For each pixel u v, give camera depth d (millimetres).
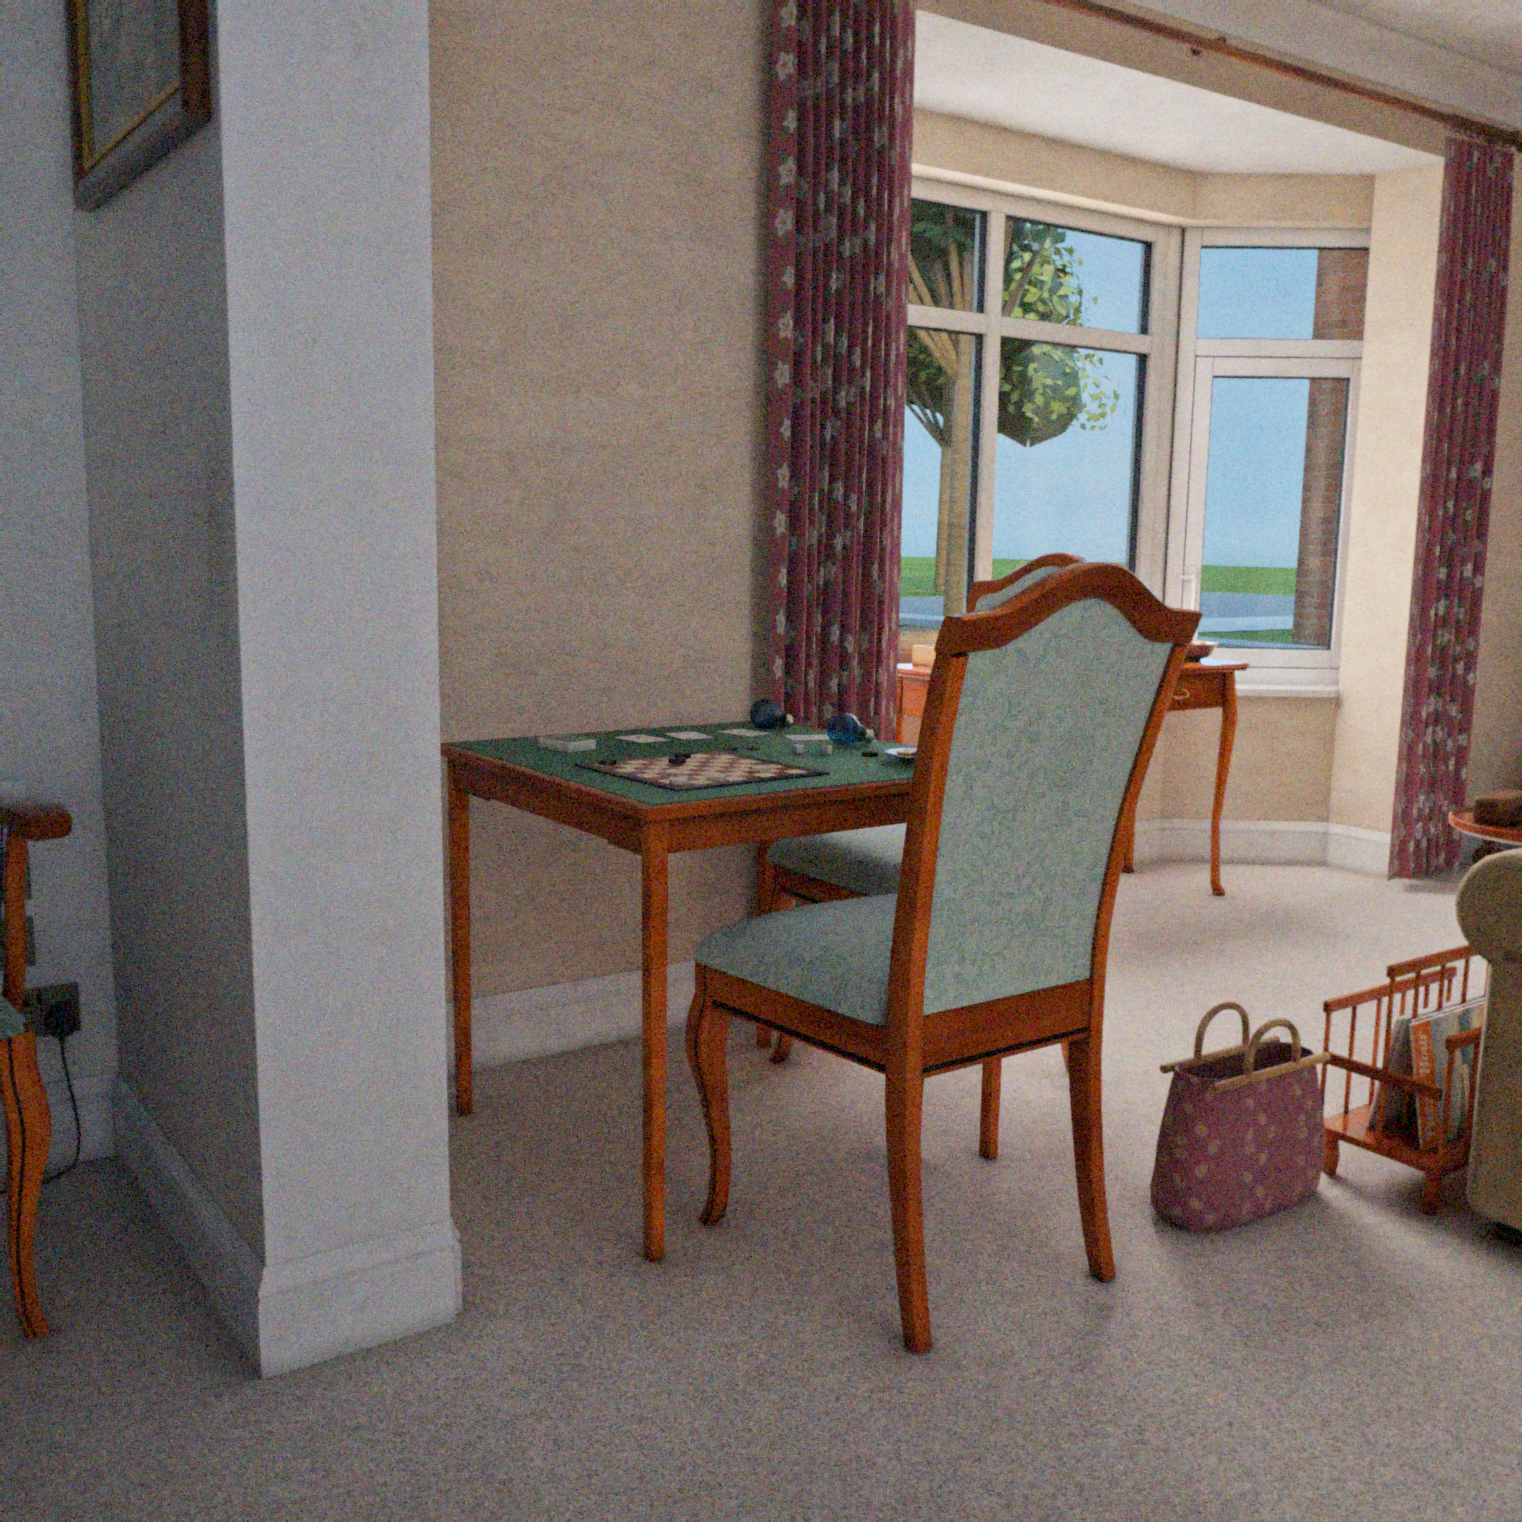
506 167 2836
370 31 1779
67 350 2400
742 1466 1757
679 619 3196
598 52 2910
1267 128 4244
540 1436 1810
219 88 1694
